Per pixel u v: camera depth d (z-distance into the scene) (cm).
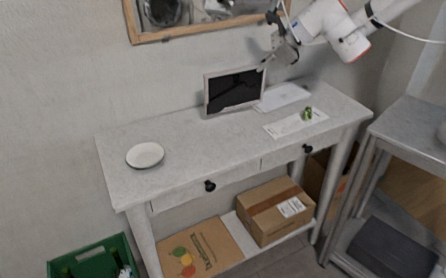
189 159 86.8
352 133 111.1
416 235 163.0
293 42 81.8
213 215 155.4
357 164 105.4
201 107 108.2
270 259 152.3
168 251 134.0
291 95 113.9
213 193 144.9
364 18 81.6
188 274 125.9
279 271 147.4
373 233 135.6
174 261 130.3
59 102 86.9
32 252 113.4
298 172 154.4
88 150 100.1
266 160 97.9
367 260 130.8
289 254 154.4
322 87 119.4
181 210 140.8
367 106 165.6
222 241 137.6
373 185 137.5
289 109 107.1
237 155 88.1
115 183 79.6
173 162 85.8
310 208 137.3
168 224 142.2
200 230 142.4
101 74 88.0
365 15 81.3
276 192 143.0
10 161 89.9
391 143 92.6
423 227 166.9
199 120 101.9
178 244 136.7
